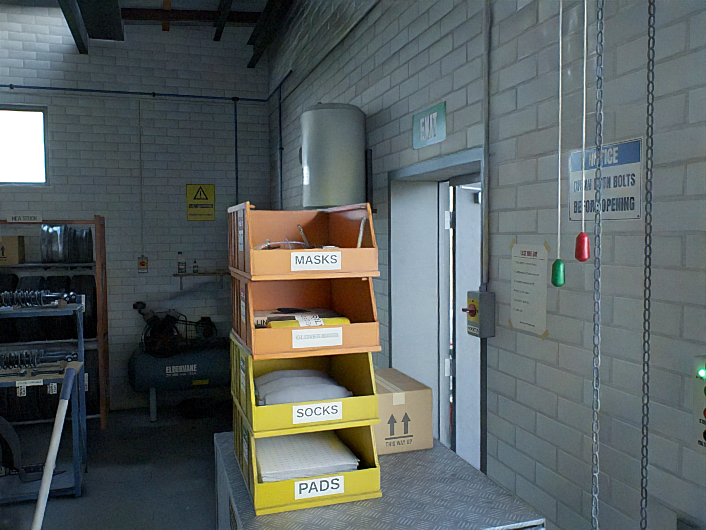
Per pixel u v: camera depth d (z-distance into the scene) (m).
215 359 6.023
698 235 1.434
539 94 2.005
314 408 1.439
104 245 6.127
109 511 3.995
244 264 1.478
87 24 5.666
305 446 1.651
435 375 3.413
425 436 1.806
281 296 1.800
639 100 1.598
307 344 1.421
